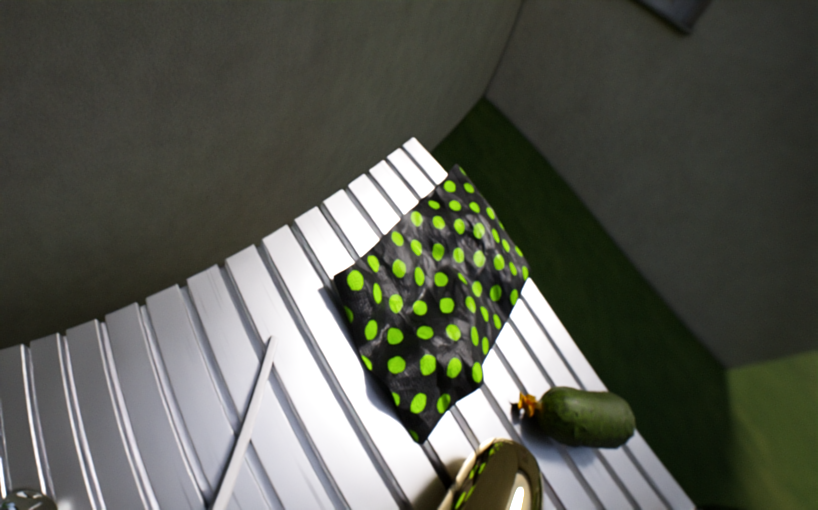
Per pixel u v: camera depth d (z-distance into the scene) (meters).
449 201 0.286
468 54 0.958
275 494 0.135
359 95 0.566
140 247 0.448
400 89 0.680
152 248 0.467
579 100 1.082
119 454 0.141
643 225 0.636
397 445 0.143
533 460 0.070
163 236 0.464
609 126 0.871
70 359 0.183
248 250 0.267
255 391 0.177
